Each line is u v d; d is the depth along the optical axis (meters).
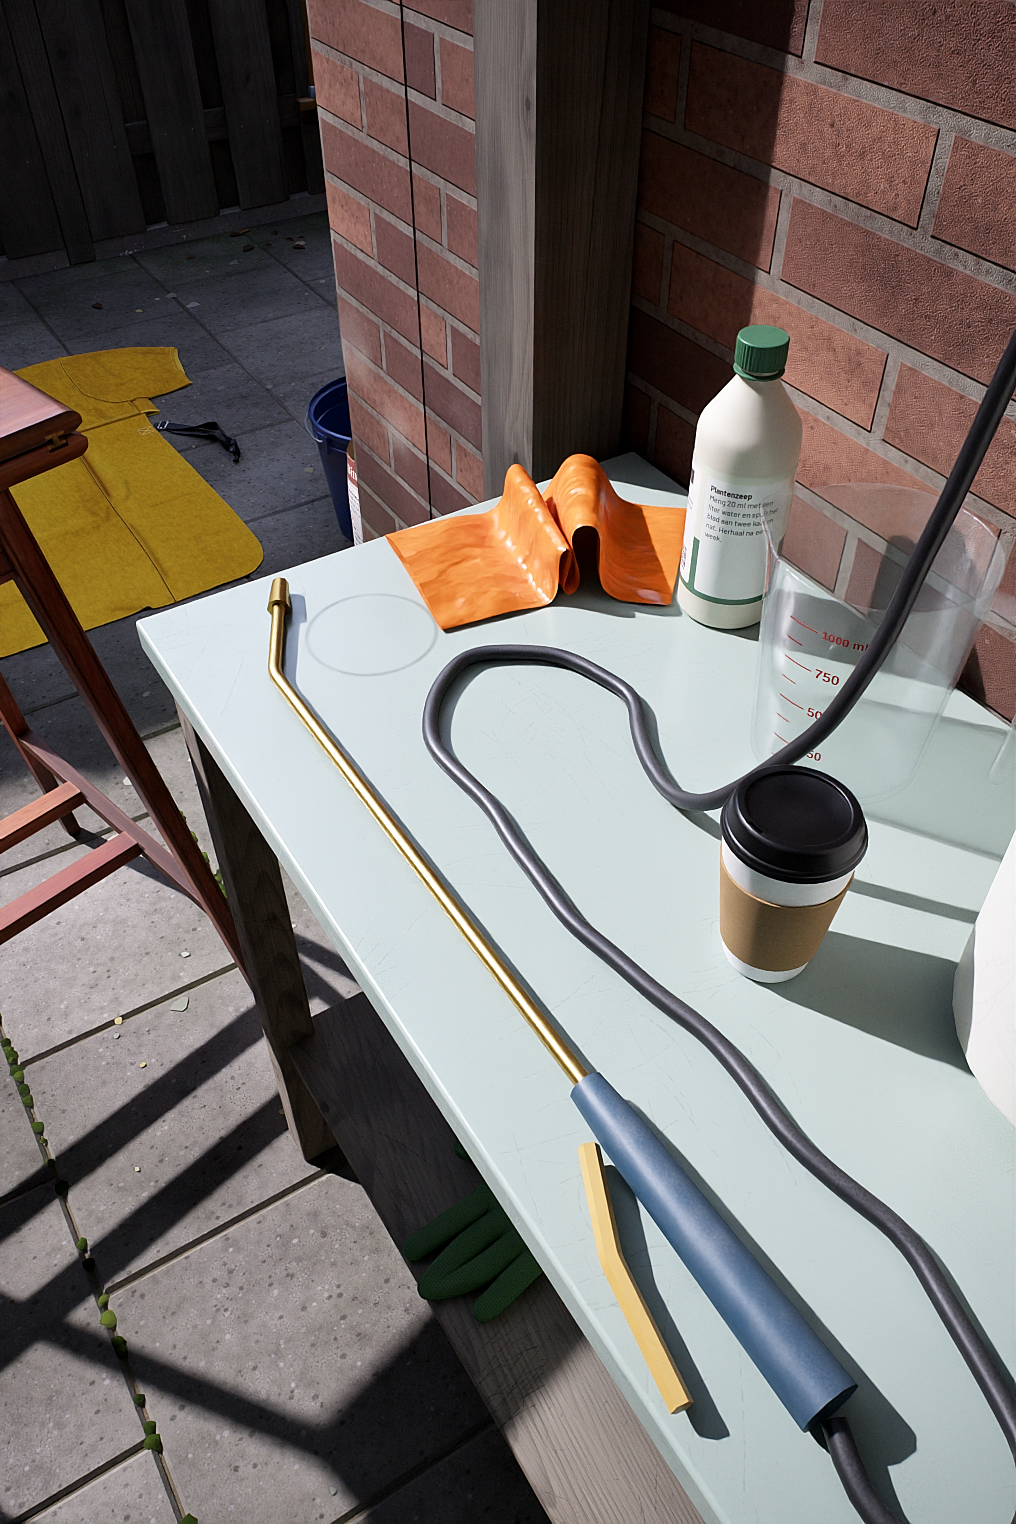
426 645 0.789
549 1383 0.913
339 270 1.351
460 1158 1.044
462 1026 0.580
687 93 0.779
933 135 0.635
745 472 0.714
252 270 2.956
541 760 0.711
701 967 0.604
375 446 1.456
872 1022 0.580
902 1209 0.513
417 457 1.361
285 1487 1.056
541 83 0.762
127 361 2.573
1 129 2.719
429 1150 1.050
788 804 0.540
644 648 0.786
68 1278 1.188
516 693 0.755
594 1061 0.566
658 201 0.843
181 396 2.492
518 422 0.948
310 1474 1.063
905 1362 0.469
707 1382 0.464
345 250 1.317
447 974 0.601
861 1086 0.556
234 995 1.427
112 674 1.852
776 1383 0.448
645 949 0.612
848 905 0.632
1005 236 0.621
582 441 0.962
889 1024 0.579
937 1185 0.521
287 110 3.046
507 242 0.862
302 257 3.012
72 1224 1.233
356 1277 1.187
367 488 1.532
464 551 0.851
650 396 0.939
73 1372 1.125
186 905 1.525
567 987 0.596
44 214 2.872
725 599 0.779
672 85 0.788
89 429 2.371
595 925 0.623
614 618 0.809
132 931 1.496
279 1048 1.119
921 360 0.698
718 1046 0.560
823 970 0.602
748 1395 0.461
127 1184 1.258
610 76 0.782
